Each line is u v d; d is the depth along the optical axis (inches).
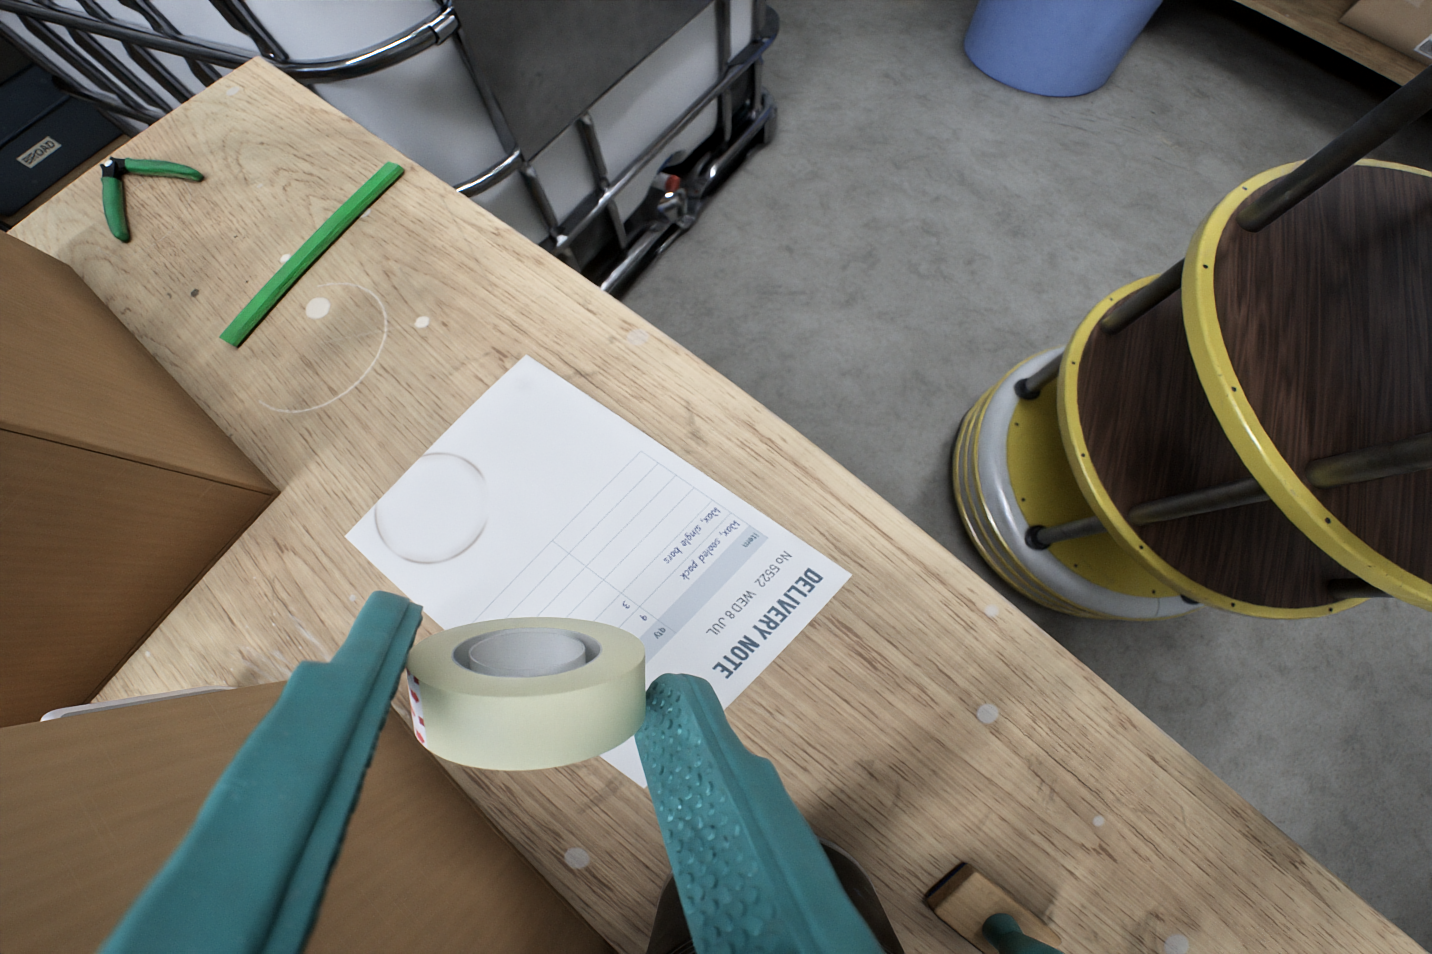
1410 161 48.68
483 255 12.22
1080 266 46.48
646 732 5.08
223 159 13.94
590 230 37.57
